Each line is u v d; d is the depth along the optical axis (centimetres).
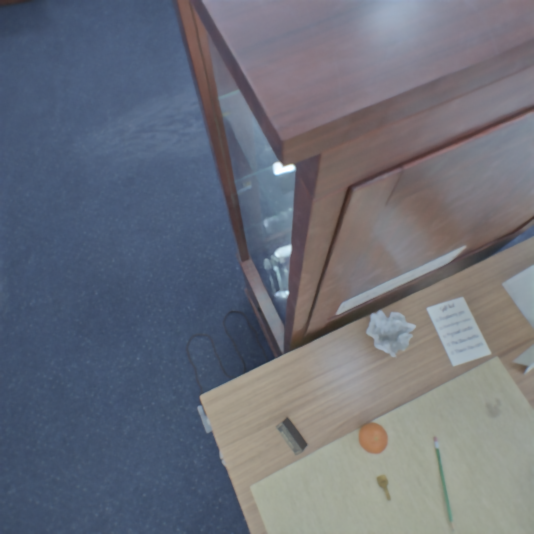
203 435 178.0
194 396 183.6
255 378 99.4
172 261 206.4
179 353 190.3
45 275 203.8
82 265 205.6
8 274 204.0
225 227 213.0
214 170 225.2
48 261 206.4
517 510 89.9
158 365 188.4
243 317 196.1
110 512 168.3
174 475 172.7
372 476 91.8
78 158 227.8
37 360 189.4
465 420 95.9
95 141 231.8
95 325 195.0
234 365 188.3
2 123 235.7
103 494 170.5
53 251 208.3
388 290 95.6
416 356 101.3
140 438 177.7
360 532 88.1
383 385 98.9
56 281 202.7
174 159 227.7
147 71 249.6
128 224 213.6
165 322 195.4
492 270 109.2
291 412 96.7
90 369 187.9
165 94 243.5
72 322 195.5
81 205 217.5
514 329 103.7
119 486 171.4
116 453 175.7
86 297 199.8
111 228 212.8
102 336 193.1
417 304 105.9
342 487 91.0
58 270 204.7
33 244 209.7
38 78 247.3
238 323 195.1
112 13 265.9
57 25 261.8
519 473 92.2
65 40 257.7
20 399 183.5
